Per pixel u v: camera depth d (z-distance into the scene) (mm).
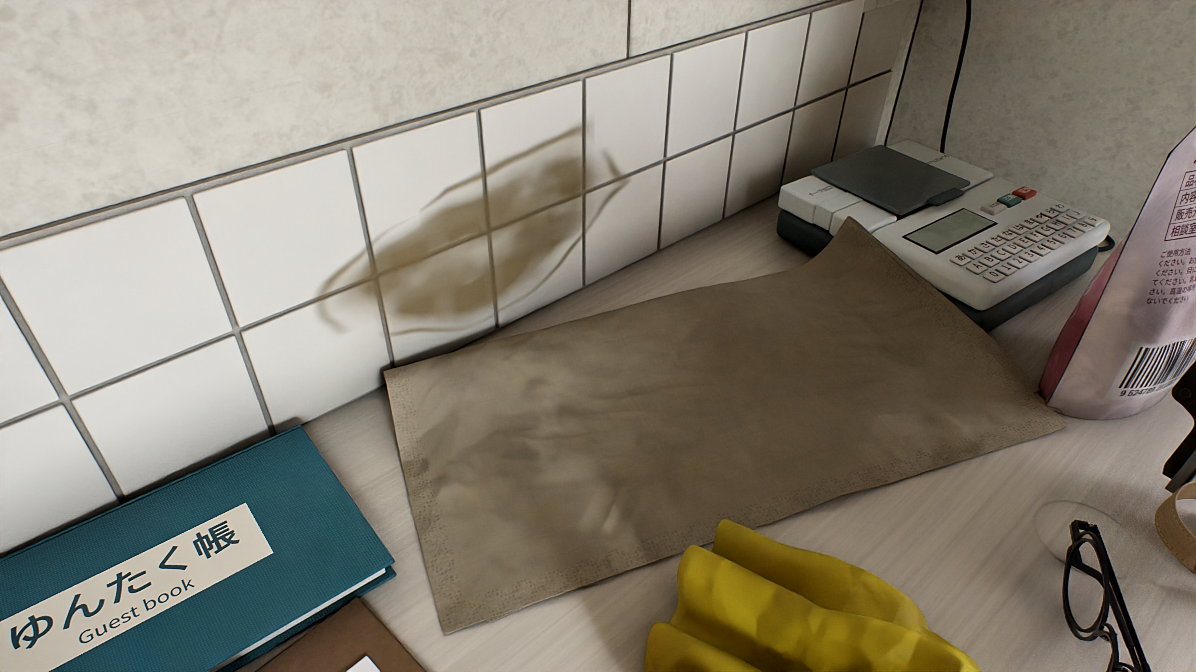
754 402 481
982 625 363
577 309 565
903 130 811
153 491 402
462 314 507
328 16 367
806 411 473
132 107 329
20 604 348
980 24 711
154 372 382
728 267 613
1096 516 416
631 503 417
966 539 403
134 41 318
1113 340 440
